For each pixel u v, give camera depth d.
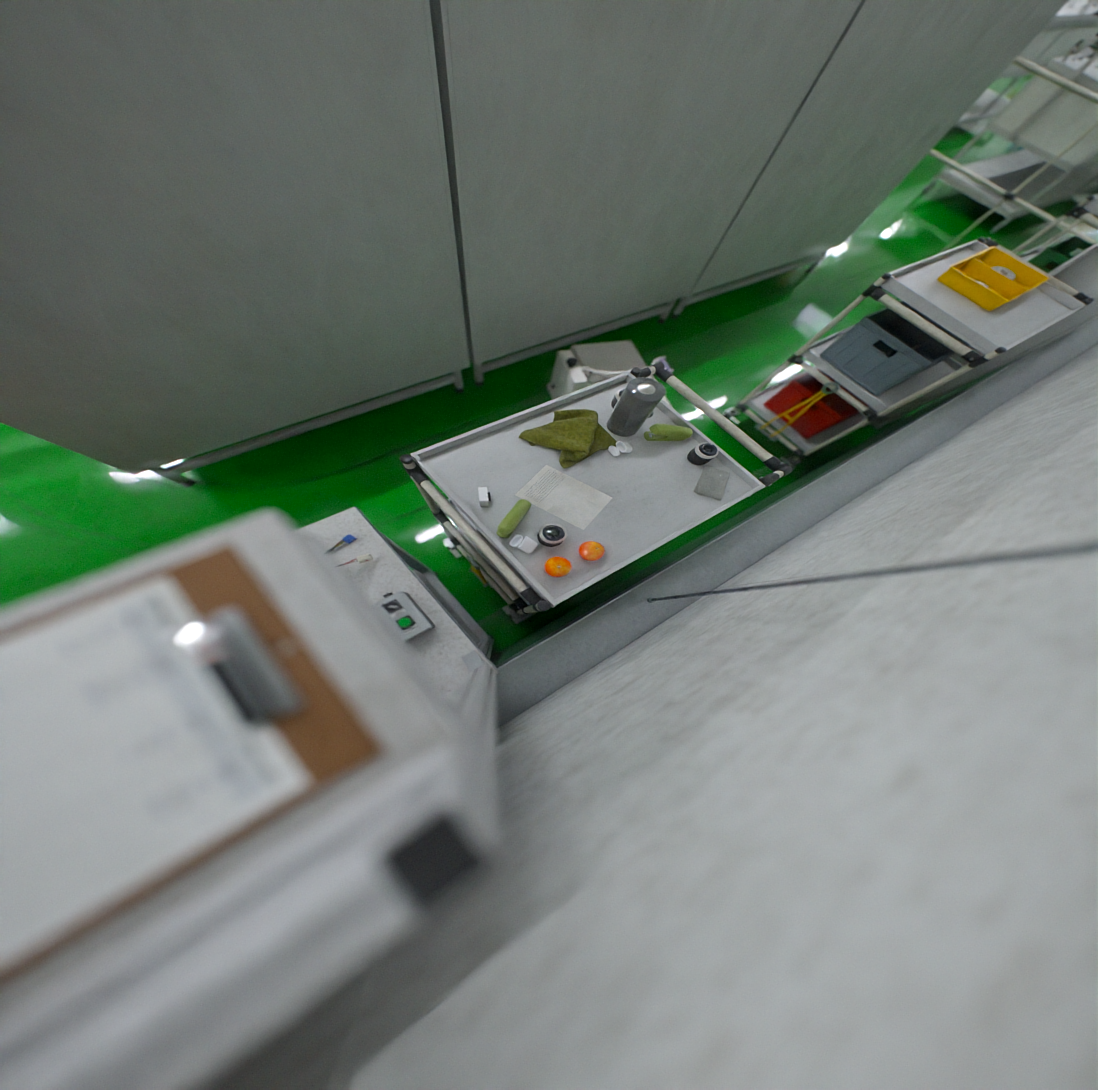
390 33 0.764
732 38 1.089
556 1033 0.201
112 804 0.184
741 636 0.593
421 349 1.583
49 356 0.969
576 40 0.919
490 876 0.354
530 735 0.665
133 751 0.192
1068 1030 0.124
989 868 0.173
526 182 1.170
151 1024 0.122
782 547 1.055
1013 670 0.269
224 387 1.292
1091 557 0.340
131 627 0.213
